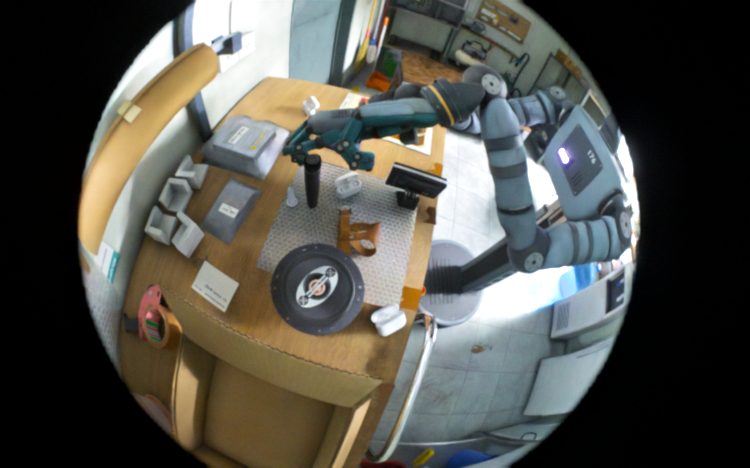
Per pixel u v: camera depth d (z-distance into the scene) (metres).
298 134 0.409
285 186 0.574
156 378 0.303
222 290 0.447
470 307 1.096
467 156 1.861
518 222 0.288
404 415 0.360
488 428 0.951
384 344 0.458
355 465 0.314
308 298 0.405
